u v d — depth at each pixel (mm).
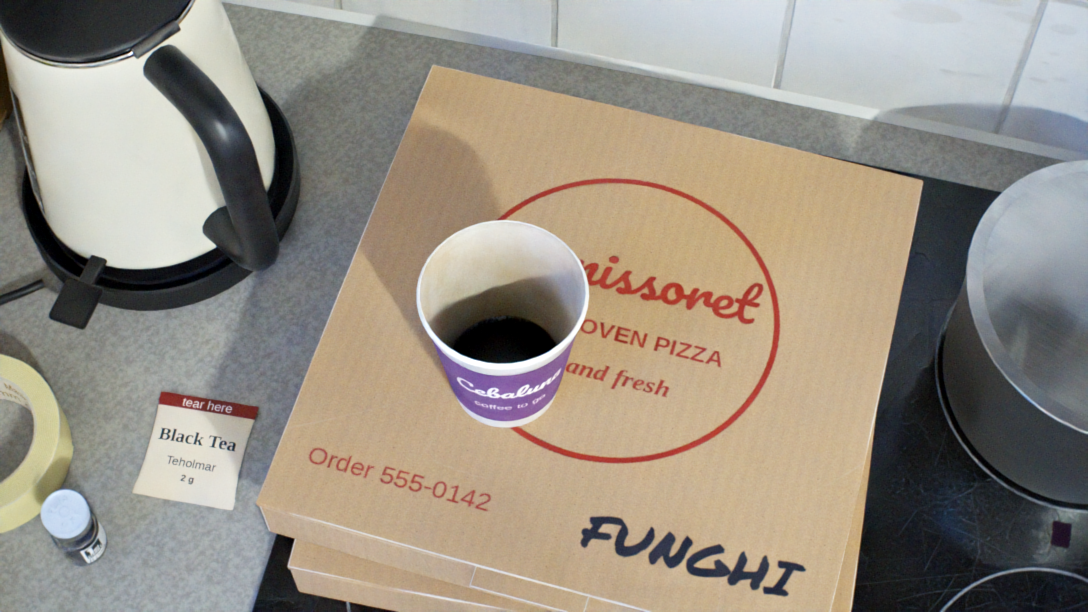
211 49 923
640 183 978
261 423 996
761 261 951
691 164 985
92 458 984
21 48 874
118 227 978
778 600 849
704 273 947
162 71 874
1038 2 976
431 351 923
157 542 957
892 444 981
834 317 933
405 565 893
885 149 1095
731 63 1101
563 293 868
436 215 967
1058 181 949
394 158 988
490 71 1127
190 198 975
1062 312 892
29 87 898
